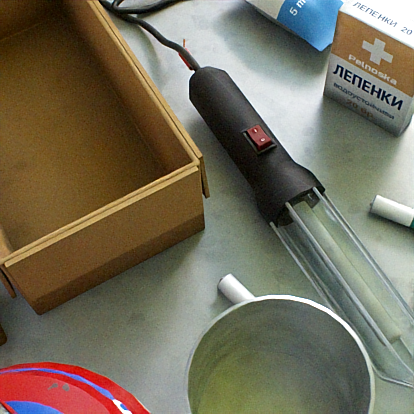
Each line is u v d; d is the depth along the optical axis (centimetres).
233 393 47.7
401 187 55.3
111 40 50.3
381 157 56.6
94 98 59.1
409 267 52.2
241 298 49.8
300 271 52.2
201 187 47.9
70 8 59.8
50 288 46.5
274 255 52.8
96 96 59.2
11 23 61.3
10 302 51.4
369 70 53.1
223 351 45.0
